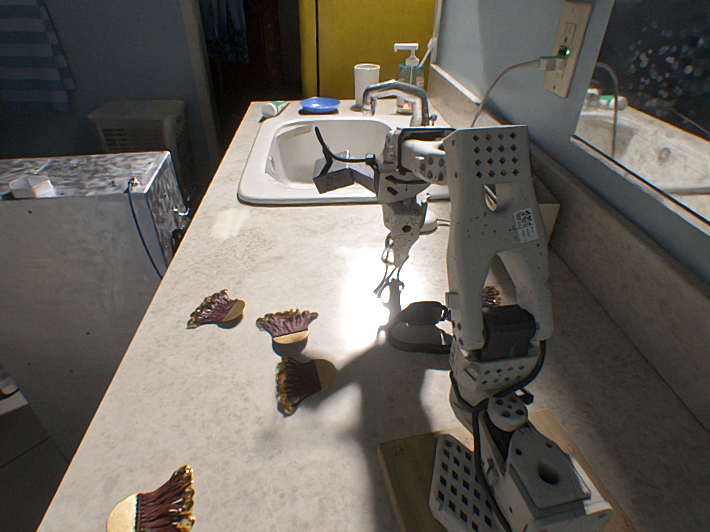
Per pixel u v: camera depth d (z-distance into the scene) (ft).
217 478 1.117
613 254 1.587
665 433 1.219
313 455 1.168
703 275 1.280
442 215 2.300
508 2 2.537
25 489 3.906
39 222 2.805
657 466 1.138
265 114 3.715
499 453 0.903
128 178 2.961
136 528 1.003
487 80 2.900
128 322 3.360
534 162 2.161
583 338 1.532
